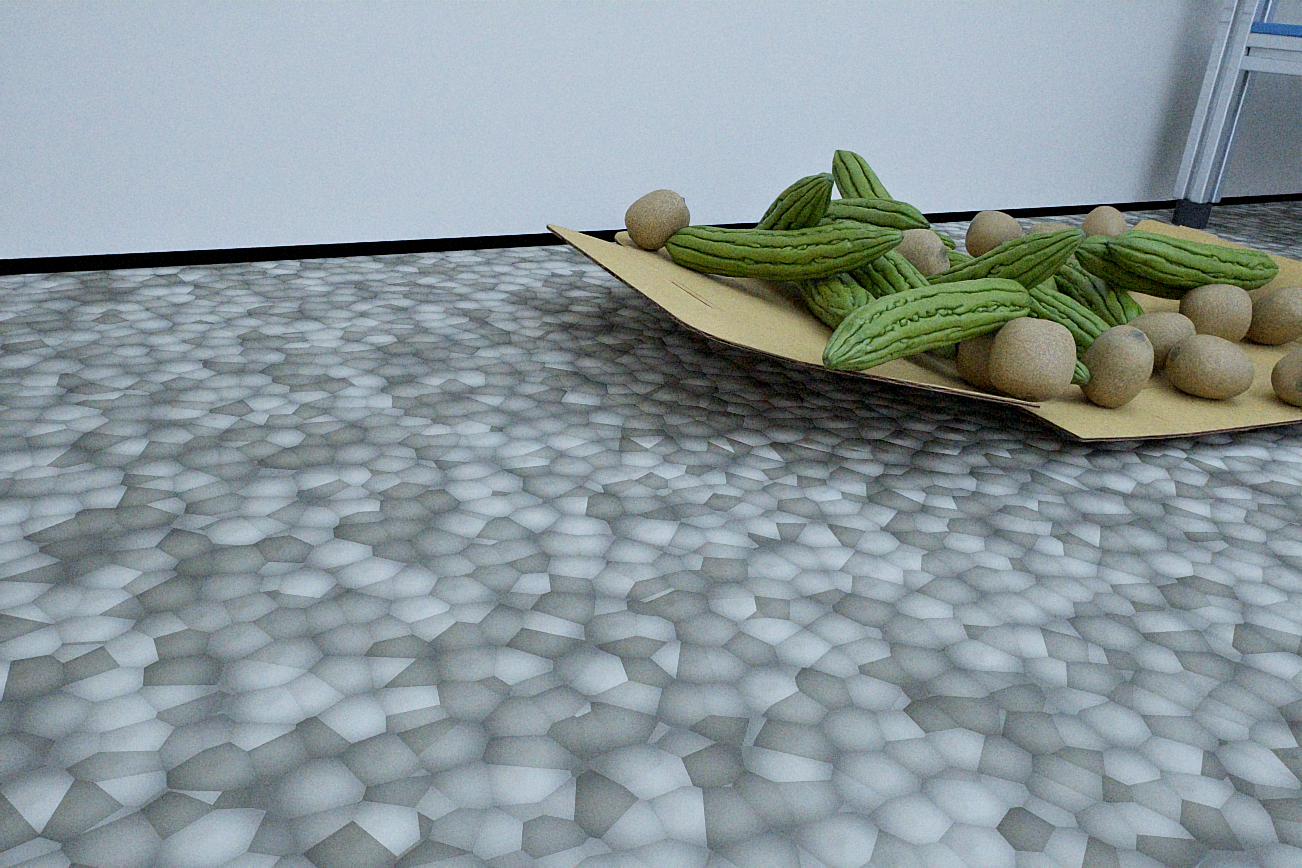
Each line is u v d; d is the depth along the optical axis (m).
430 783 0.346
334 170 0.890
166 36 0.792
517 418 0.628
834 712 0.398
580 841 0.329
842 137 1.161
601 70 0.983
